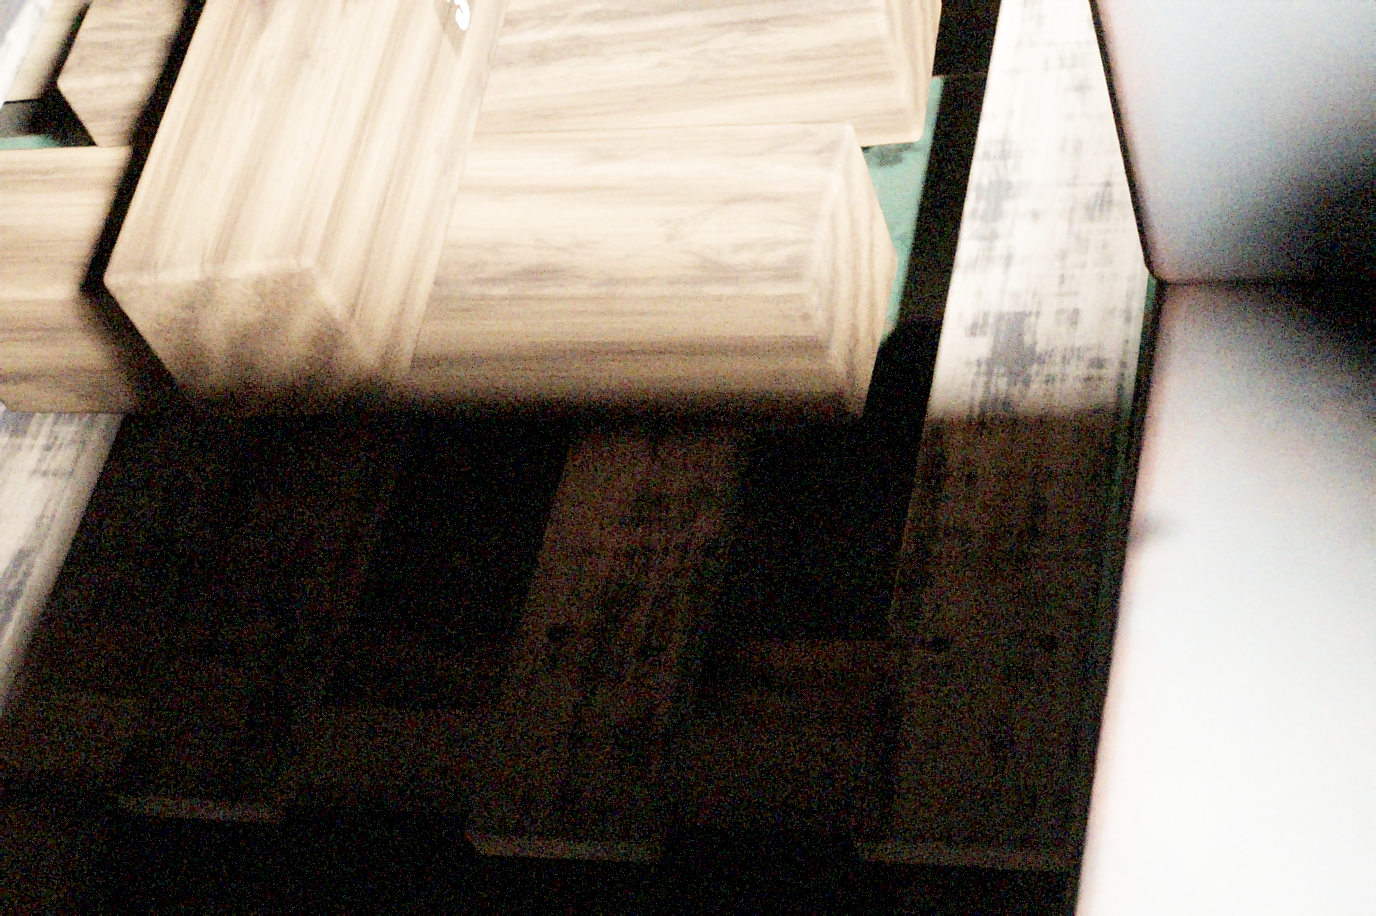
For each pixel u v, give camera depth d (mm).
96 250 1031
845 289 939
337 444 1044
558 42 1033
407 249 930
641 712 913
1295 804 135
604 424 1006
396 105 928
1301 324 154
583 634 943
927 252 1081
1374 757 135
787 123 953
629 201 952
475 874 1047
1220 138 146
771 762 945
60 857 1099
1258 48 139
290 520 1026
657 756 899
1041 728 858
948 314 987
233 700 975
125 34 1118
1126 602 146
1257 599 143
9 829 1118
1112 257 979
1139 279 971
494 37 1026
